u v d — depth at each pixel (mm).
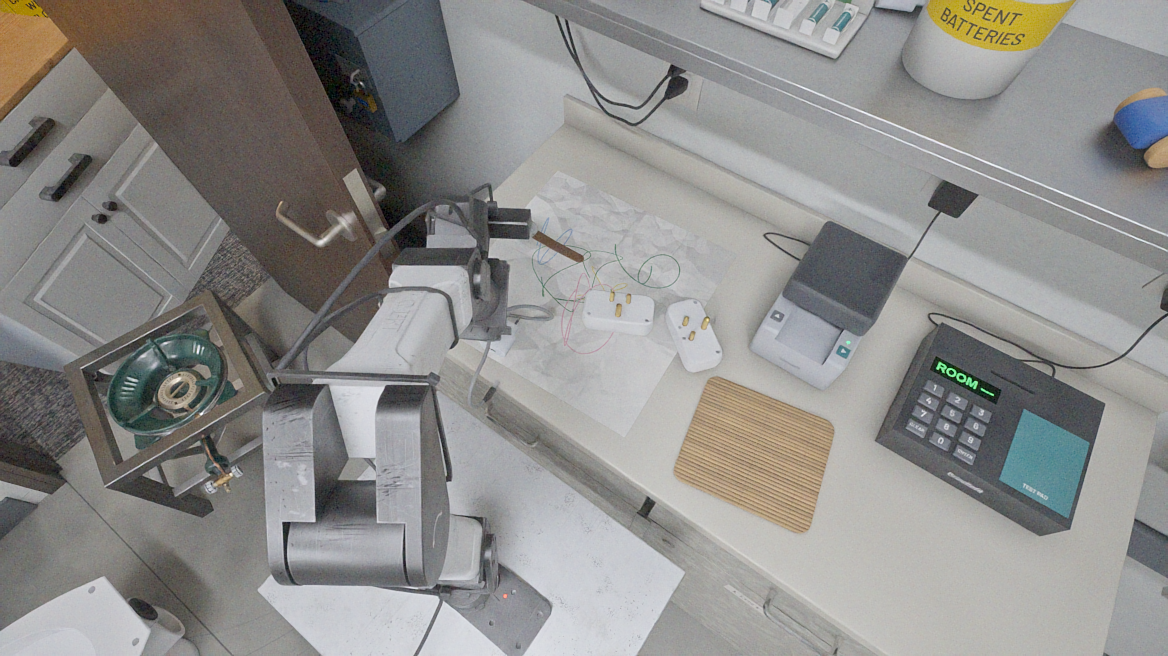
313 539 318
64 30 1139
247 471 1728
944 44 481
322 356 1916
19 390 1869
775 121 839
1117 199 449
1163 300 669
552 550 696
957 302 864
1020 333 837
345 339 1947
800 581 701
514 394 827
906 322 877
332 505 327
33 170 1470
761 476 761
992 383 766
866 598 691
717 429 794
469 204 564
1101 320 765
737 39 553
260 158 968
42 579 1586
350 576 322
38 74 1446
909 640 669
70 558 1612
